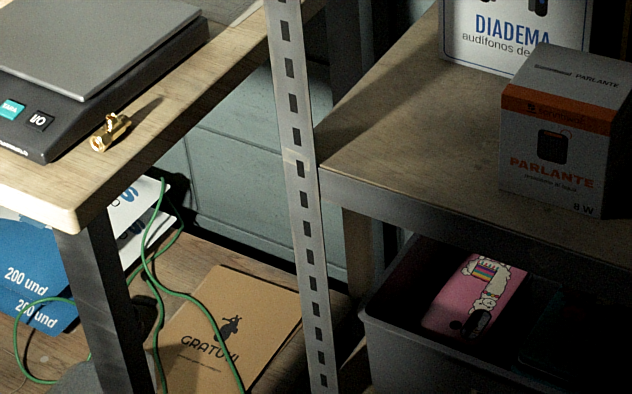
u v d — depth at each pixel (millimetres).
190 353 1674
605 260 932
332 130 1092
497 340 1322
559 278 969
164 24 1126
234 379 1630
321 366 1248
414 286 1334
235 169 1829
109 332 1151
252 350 1669
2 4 1252
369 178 1033
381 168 1043
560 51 979
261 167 1789
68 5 1169
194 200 1944
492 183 1015
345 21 1411
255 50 1163
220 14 1208
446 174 1029
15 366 1699
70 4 1170
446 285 1339
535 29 1080
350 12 1397
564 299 1293
